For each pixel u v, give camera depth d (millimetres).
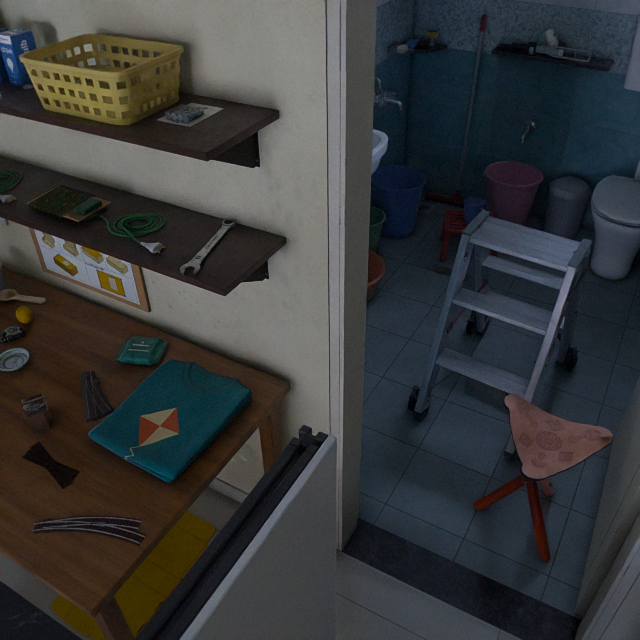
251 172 1405
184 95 1359
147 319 1952
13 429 1602
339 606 1987
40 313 1990
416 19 3641
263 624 400
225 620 342
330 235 1391
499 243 2265
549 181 3776
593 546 2020
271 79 1243
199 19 1249
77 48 1465
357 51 1168
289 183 1367
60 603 1997
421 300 3260
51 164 1767
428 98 3877
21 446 1557
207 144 1142
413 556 2121
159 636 317
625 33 3134
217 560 352
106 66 1404
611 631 1650
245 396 1628
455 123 3878
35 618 1254
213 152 1130
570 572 2057
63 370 1777
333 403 1713
